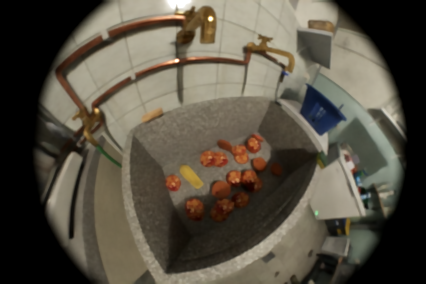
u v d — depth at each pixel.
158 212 0.206
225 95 0.391
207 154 0.528
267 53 0.220
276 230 0.112
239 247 0.113
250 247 0.097
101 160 0.124
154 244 0.079
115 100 0.125
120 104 0.151
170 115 0.298
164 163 0.485
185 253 0.114
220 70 0.269
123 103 0.158
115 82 0.085
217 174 0.508
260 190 0.463
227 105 0.394
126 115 0.199
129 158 0.183
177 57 0.158
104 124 0.133
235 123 0.526
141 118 0.240
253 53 0.219
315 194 0.628
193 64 0.208
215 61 0.226
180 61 0.164
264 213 0.234
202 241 0.194
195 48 0.153
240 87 0.381
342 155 0.298
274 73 0.348
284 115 0.447
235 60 0.226
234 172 0.497
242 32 0.120
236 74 0.309
